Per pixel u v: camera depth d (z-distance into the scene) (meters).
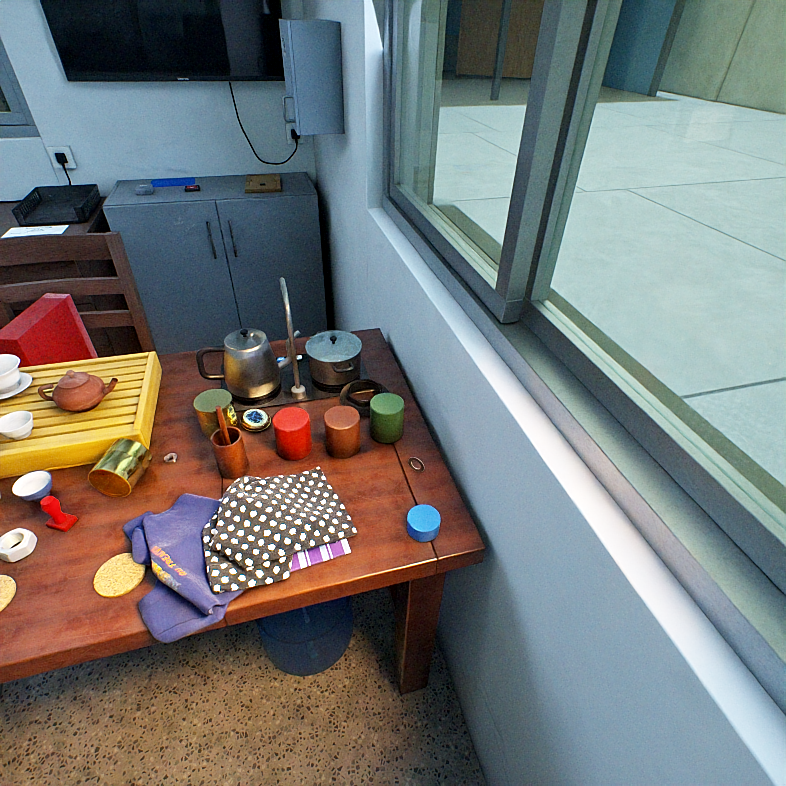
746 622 0.448
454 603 1.203
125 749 1.218
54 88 2.034
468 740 1.246
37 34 1.923
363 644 1.427
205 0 1.937
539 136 0.668
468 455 0.947
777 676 0.426
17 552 0.825
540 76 0.640
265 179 2.296
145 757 1.206
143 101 2.138
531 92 0.664
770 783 0.392
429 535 0.867
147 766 1.192
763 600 0.462
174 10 1.931
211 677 1.350
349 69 1.429
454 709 1.300
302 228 2.256
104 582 0.799
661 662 0.495
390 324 1.413
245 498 0.864
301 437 0.996
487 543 0.919
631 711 0.558
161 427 1.102
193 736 1.242
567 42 0.605
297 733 1.250
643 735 0.543
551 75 0.624
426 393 1.162
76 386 1.017
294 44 1.449
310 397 1.191
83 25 1.889
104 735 1.241
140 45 1.968
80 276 1.866
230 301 2.382
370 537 0.883
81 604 0.776
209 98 2.194
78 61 1.949
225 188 2.222
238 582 0.788
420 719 1.280
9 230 1.941
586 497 0.612
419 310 1.116
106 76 1.999
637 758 0.561
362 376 1.264
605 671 0.597
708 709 0.443
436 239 1.106
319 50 1.474
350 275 1.955
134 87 2.101
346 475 0.999
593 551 0.582
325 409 1.163
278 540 0.827
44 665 0.729
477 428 0.880
